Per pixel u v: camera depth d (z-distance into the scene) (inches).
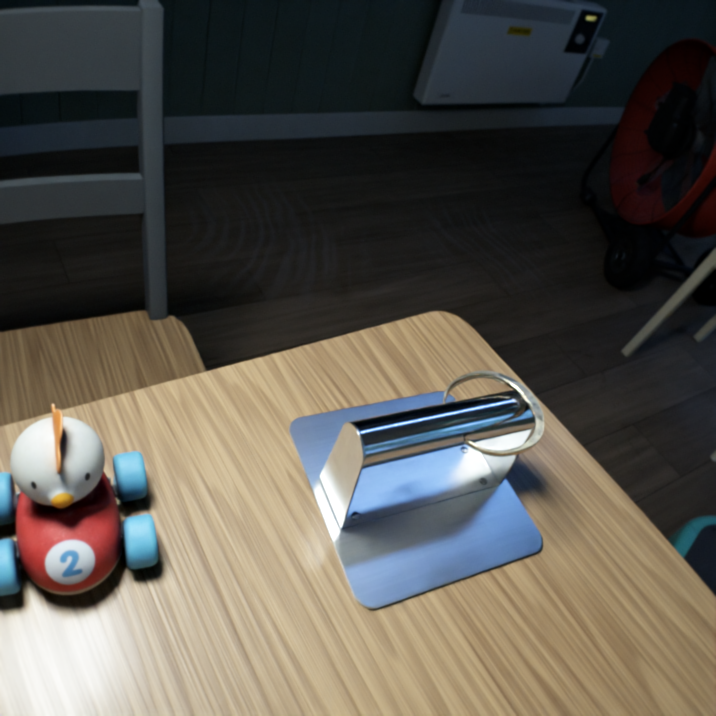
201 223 72.21
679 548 44.26
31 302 57.87
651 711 14.81
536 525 17.91
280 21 77.70
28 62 24.65
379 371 20.66
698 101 81.63
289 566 15.29
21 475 12.26
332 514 16.44
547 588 16.60
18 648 12.55
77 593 13.35
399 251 78.19
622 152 95.23
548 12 92.43
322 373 19.97
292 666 13.74
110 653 13.01
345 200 83.28
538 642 15.49
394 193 87.64
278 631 14.19
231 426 17.71
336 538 15.99
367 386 20.06
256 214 76.11
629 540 18.34
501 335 71.43
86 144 76.60
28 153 73.55
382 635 14.69
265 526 15.86
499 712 14.08
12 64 24.36
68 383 31.31
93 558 13.00
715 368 77.17
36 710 11.82
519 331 72.75
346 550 15.83
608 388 69.46
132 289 62.18
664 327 80.61
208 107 81.34
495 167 100.84
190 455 16.76
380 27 85.41
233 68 79.17
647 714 14.73
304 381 19.55
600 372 71.07
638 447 64.13
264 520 15.97
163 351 34.20
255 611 14.37
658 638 16.30
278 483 16.80
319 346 20.79
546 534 17.78
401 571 15.81
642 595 17.13
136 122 77.85
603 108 123.05
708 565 43.66
